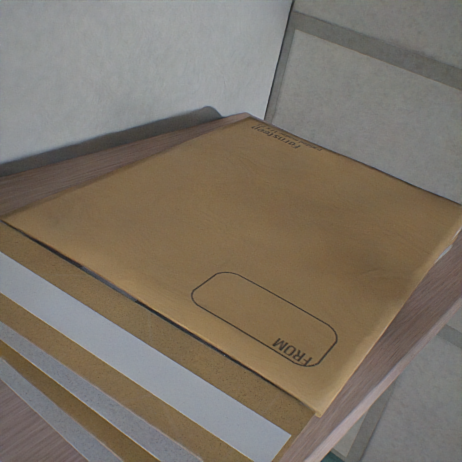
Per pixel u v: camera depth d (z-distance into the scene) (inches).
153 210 12.71
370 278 12.10
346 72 20.68
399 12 18.98
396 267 12.67
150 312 10.20
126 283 10.44
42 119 15.13
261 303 10.73
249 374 9.44
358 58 20.27
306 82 21.71
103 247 11.19
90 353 9.16
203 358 9.53
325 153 17.15
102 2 14.89
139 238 11.70
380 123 20.47
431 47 18.70
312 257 12.29
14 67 13.84
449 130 19.16
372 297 11.59
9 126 14.47
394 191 15.98
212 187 14.01
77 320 9.68
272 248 12.28
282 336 10.12
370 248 13.05
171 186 13.73
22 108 14.52
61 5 14.04
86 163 16.25
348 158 17.14
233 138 16.65
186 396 8.79
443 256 15.77
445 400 22.00
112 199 12.77
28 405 9.36
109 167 16.31
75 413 8.90
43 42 14.12
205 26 18.19
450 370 21.54
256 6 19.64
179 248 11.68
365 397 10.93
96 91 16.07
